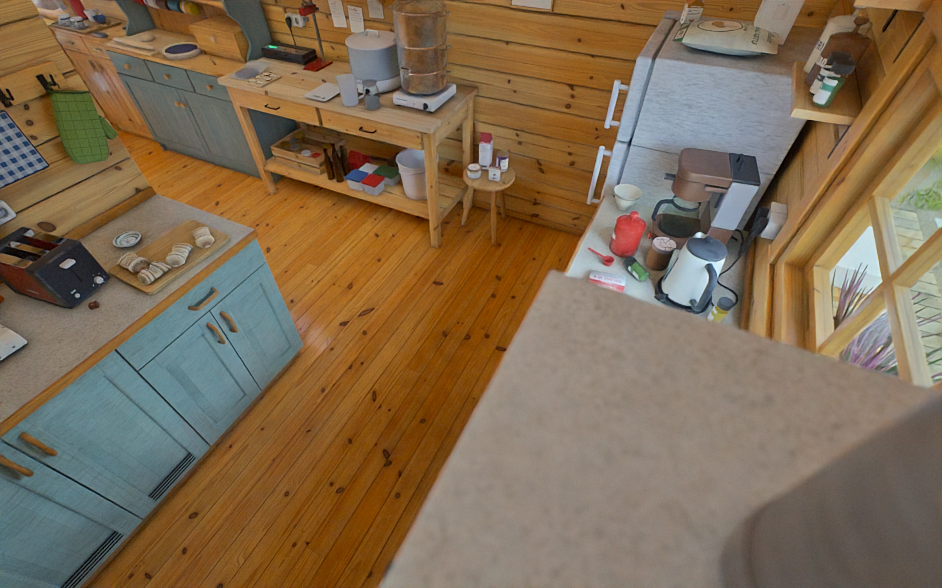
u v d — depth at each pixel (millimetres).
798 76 1280
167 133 3783
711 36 1489
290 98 2716
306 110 2740
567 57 2416
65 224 1717
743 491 366
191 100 3344
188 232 1758
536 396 427
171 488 1870
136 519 1762
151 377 1608
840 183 1095
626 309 500
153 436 1703
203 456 2072
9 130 1443
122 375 1507
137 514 1758
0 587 1396
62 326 1461
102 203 1805
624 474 376
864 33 1193
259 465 2065
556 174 2929
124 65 3364
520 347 466
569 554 336
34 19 1468
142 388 1591
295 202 3468
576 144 2729
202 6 3271
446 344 2528
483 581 324
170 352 1645
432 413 2238
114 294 1557
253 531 1875
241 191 3580
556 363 452
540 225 3245
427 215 2938
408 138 2534
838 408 416
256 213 3377
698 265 1356
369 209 3396
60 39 3702
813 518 242
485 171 2904
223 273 1743
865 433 400
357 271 2936
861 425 405
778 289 1244
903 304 809
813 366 447
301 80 2861
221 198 3516
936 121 910
